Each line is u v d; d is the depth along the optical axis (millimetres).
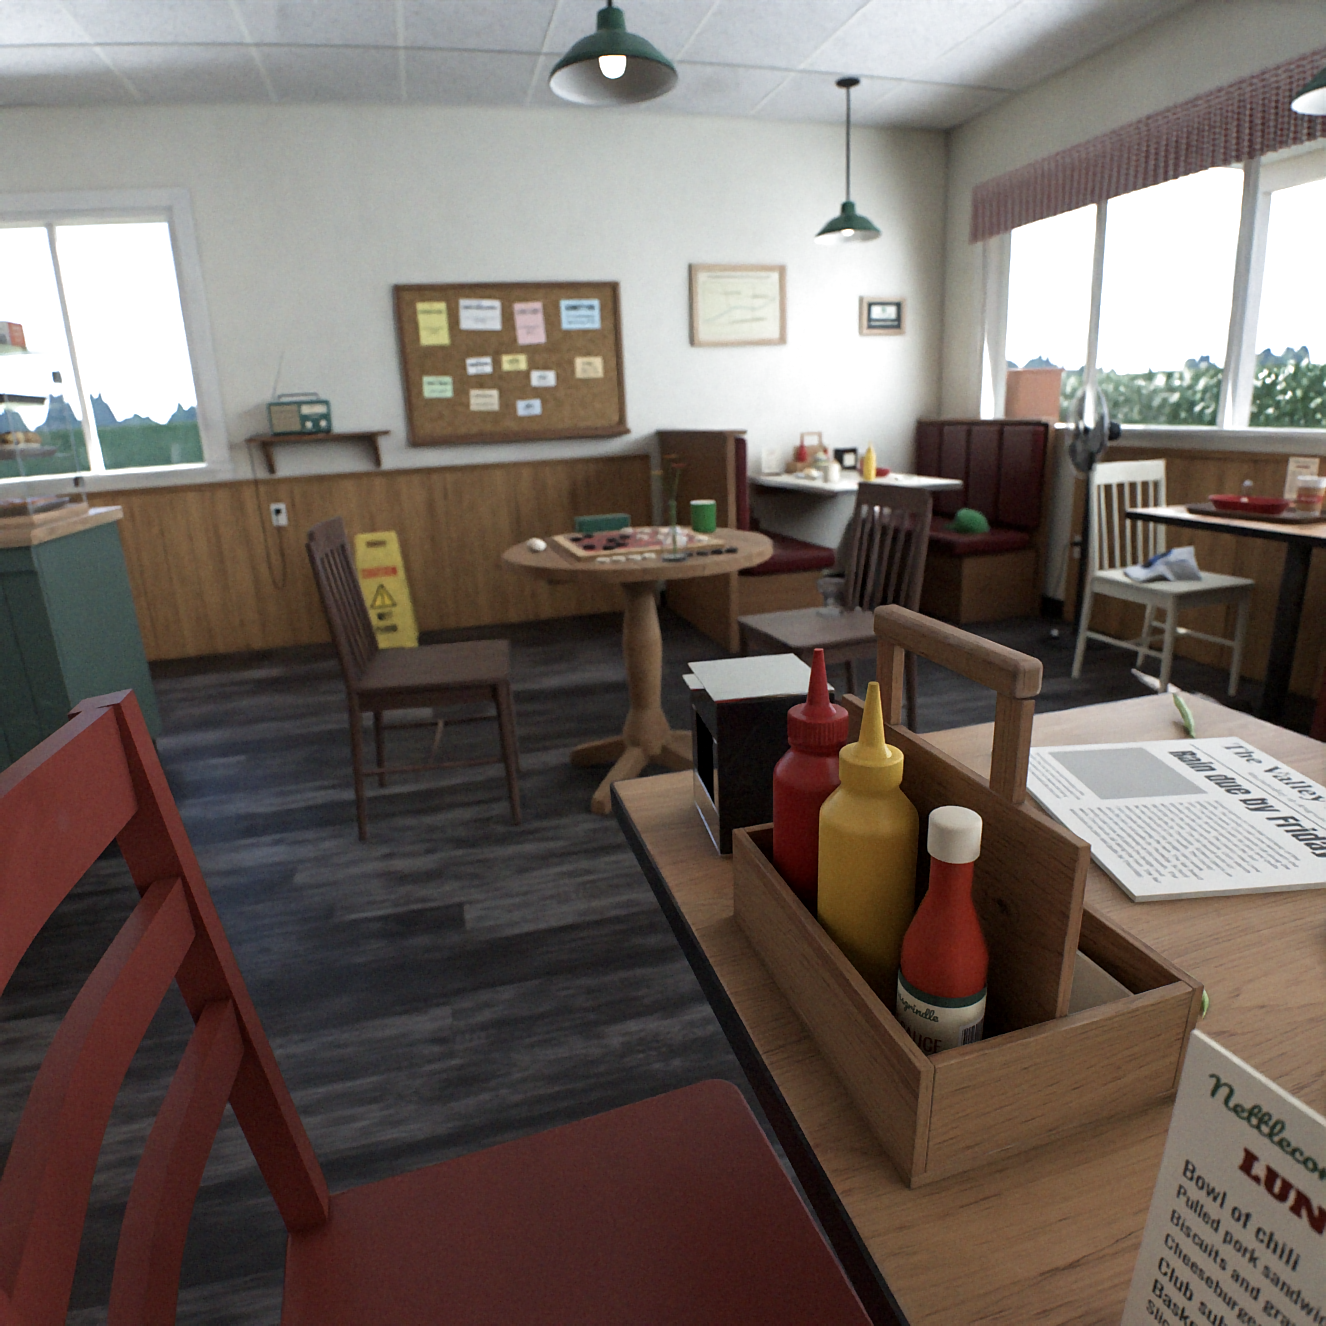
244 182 3899
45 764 449
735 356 4786
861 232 4283
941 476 5007
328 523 2320
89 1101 411
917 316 5015
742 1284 638
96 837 498
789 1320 608
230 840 2369
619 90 2244
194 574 4315
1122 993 447
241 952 1844
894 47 3593
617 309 4517
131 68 3334
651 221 4458
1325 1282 229
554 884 2081
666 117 4330
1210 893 612
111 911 2019
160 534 4218
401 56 3462
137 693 2816
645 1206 710
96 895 2094
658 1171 745
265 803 2602
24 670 2247
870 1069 421
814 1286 633
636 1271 652
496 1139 1329
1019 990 423
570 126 4220
